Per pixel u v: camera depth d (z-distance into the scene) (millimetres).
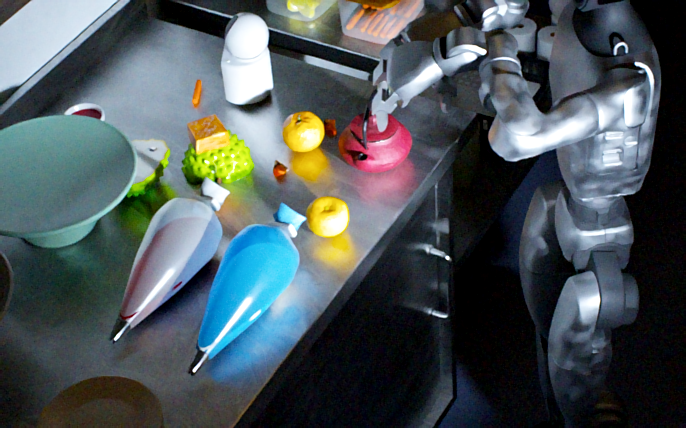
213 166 2365
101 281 2230
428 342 2811
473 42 2128
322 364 2395
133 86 2590
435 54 2149
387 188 2343
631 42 2192
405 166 2380
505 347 3286
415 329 2728
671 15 4179
